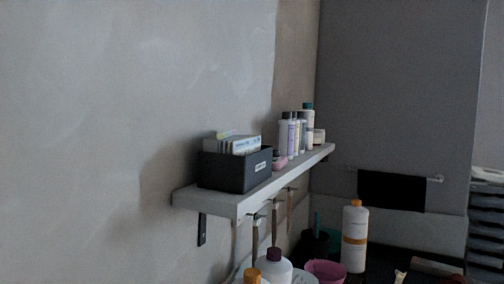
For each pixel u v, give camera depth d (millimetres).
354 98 1253
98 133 358
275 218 837
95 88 349
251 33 709
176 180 498
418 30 1139
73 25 317
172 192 487
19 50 270
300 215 1225
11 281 280
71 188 331
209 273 619
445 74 1111
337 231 1262
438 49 1115
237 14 641
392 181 1159
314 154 902
